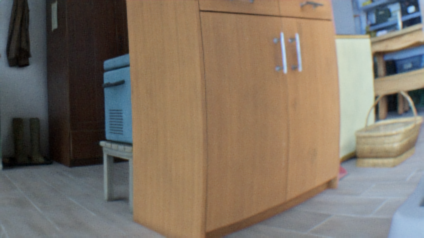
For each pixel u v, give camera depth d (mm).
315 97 1187
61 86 2972
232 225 1016
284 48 1118
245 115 1057
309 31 1243
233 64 1081
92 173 2447
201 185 963
